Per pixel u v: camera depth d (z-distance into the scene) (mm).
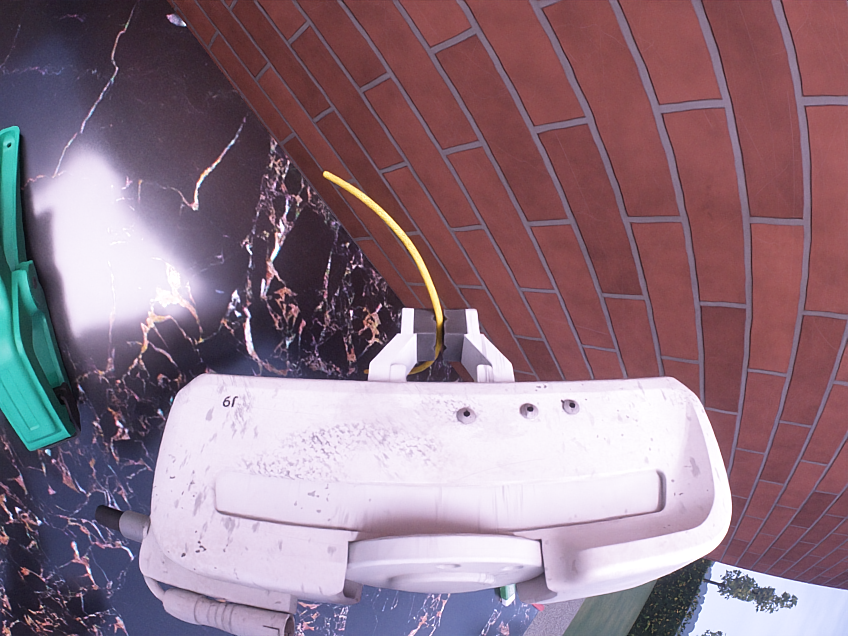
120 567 189
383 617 355
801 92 161
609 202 361
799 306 280
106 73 164
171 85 195
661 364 487
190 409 127
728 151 241
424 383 139
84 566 170
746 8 147
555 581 89
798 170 204
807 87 155
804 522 495
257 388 135
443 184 485
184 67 198
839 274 225
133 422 203
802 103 166
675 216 322
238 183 238
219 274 237
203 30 468
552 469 114
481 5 271
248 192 243
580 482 113
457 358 178
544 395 134
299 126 551
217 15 427
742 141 226
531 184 405
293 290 273
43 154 148
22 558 136
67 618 150
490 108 358
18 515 141
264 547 95
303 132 557
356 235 714
